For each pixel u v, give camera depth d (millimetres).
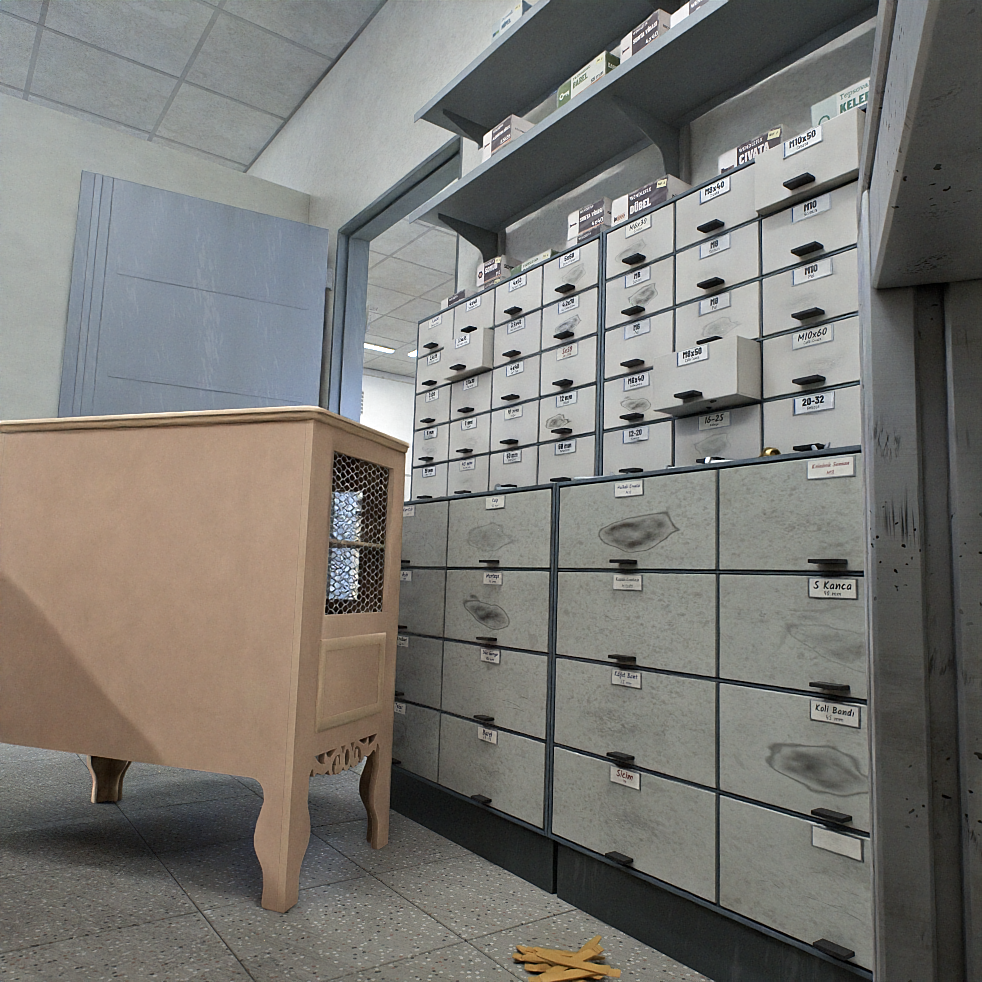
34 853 1605
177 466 1553
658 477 1333
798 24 1484
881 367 267
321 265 3356
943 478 262
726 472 1219
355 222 3320
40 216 3069
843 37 1500
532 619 1571
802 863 1057
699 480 1261
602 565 1423
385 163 3107
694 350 1364
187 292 3089
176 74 3771
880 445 264
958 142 180
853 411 1180
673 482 1305
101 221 2965
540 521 1579
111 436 1620
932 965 241
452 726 1765
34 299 3036
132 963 1171
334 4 3273
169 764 1476
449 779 1755
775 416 1290
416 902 1426
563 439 1726
